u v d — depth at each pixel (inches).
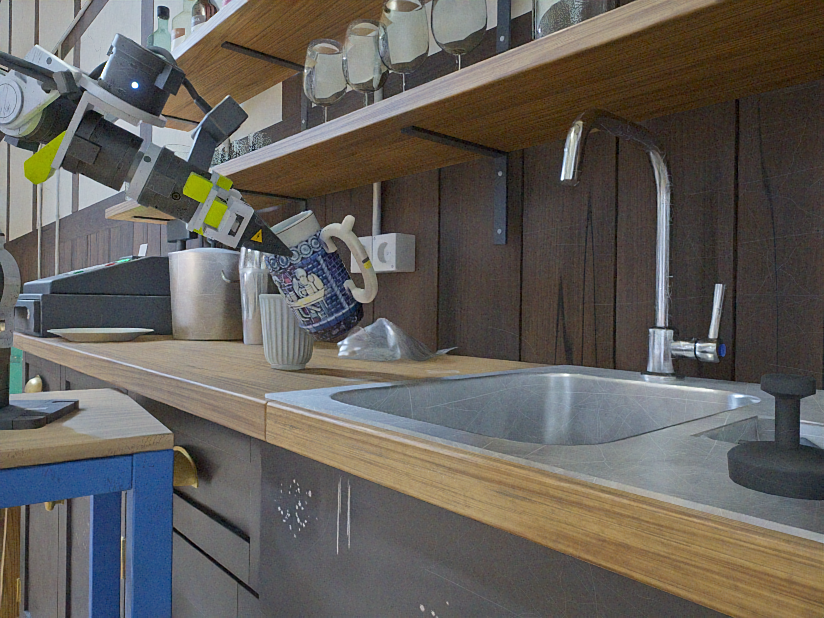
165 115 67.79
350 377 26.74
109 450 21.84
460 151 36.38
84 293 54.22
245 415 21.02
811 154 25.29
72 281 53.52
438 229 42.34
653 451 13.23
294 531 20.52
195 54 51.19
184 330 50.53
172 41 61.67
